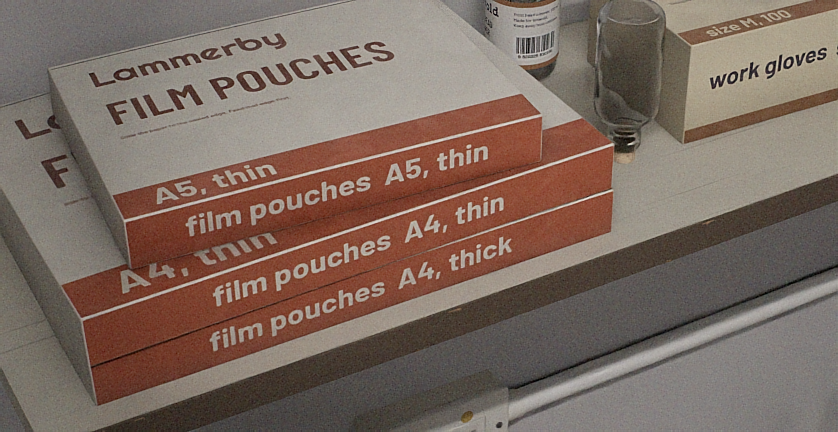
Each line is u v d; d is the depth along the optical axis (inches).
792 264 57.44
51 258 31.91
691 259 54.22
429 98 35.47
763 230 55.59
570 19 46.05
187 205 31.75
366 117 34.69
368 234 33.80
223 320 32.79
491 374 51.09
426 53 37.01
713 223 38.94
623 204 39.03
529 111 35.31
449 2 43.33
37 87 37.37
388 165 33.83
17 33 36.34
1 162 34.50
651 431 57.67
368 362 34.80
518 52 42.34
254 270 32.47
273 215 32.96
